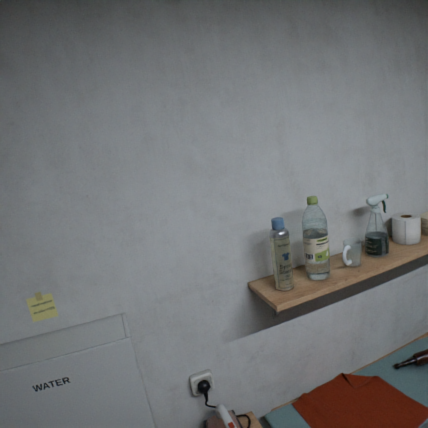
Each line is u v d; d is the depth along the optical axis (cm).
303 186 113.9
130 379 87.7
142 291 101.9
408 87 122.9
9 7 78.0
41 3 80.4
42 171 87.9
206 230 105.3
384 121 121.2
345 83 113.1
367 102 117.4
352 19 110.3
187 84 96.4
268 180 109.4
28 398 79.7
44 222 90.0
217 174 103.6
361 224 124.8
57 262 92.8
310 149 112.6
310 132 111.6
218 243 107.3
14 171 85.6
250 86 102.4
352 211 122.4
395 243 122.0
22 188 86.9
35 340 90.7
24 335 92.7
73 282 95.0
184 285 105.9
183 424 114.4
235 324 114.1
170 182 99.4
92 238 94.9
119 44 88.7
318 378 131.0
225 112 101.3
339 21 108.8
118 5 86.7
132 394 88.6
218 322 111.9
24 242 89.1
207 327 110.9
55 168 88.8
